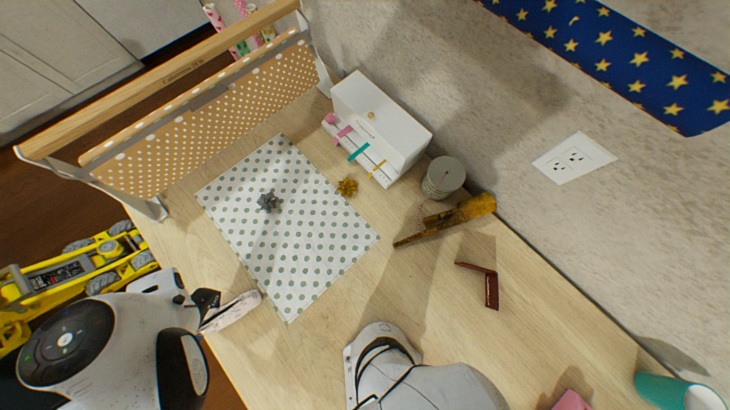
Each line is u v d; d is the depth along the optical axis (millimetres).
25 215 1431
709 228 331
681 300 434
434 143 699
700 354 480
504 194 612
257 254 640
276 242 650
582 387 546
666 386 487
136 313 253
